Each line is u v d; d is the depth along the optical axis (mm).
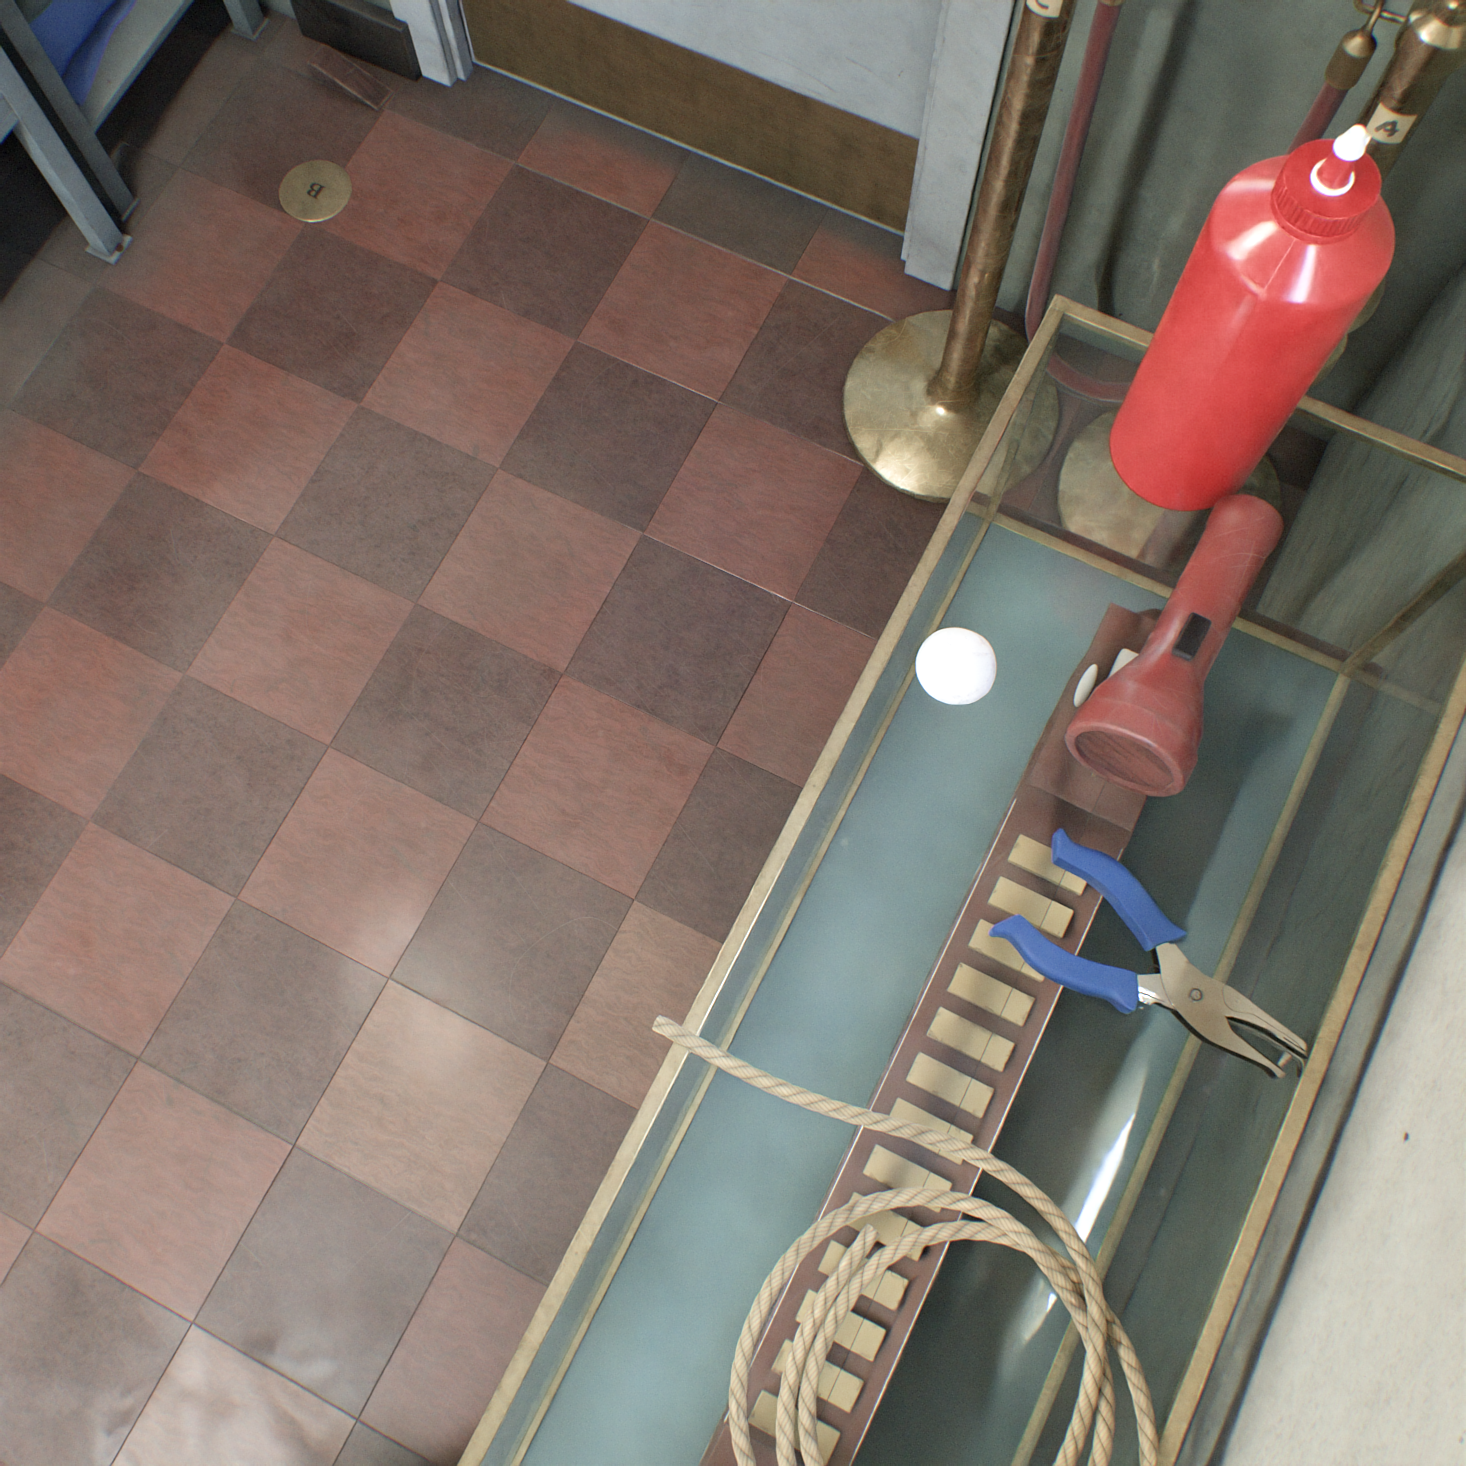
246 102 2328
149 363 2192
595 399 2151
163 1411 1762
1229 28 1570
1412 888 859
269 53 2355
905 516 2080
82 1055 1891
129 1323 1793
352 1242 1813
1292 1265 766
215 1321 1790
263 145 2303
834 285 2195
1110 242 1944
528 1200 1821
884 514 2082
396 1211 1822
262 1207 1828
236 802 1985
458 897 1937
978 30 1723
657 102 2196
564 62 2216
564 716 2007
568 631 2044
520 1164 1834
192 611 2071
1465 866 793
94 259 2250
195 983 1914
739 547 2074
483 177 2272
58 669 2051
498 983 1902
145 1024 1900
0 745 2020
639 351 2172
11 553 2106
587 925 1921
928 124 1927
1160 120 1724
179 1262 1812
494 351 2180
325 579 2079
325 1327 1785
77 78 2142
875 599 2044
